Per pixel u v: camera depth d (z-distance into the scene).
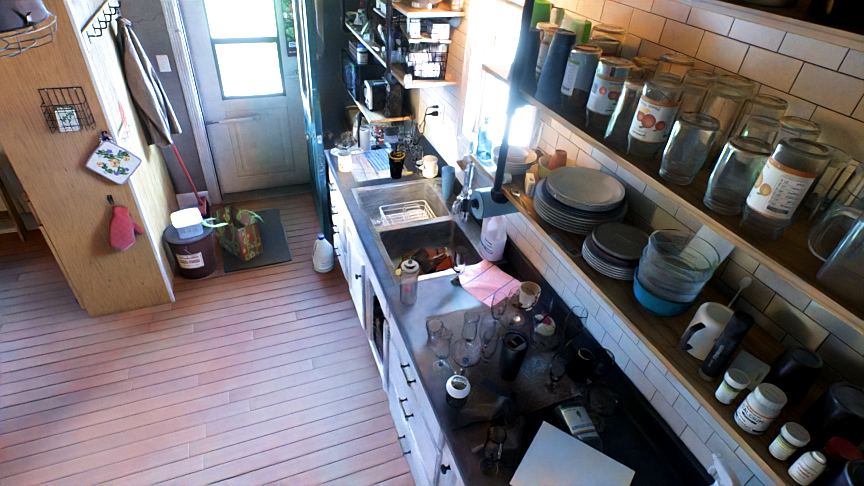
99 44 2.261
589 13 1.469
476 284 2.037
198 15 3.324
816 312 0.989
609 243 1.206
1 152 3.268
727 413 0.905
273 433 2.398
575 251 1.297
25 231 3.502
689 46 1.165
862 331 0.655
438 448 1.657
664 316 1.108
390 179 2.746
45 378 2.570
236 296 3.164
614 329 1.602
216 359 2.740
